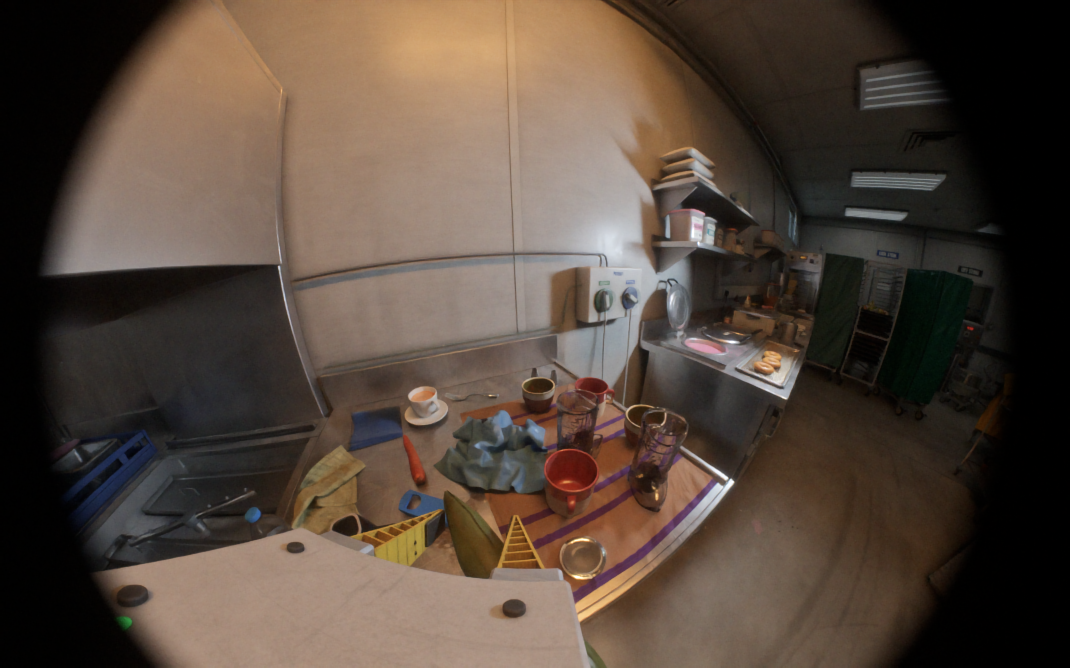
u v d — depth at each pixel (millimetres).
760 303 2086
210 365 348
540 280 802
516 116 578
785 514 714
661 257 1012
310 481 326
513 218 694
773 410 579
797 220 2863
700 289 1295
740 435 678
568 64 557
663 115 795
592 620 565
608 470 406
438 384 734
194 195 121
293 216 420
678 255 923
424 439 507
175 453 240
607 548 260
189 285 263
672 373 982
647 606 573
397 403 652
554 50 517
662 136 831
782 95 711
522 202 690
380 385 651
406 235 582
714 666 258
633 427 426
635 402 1294
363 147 444
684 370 918
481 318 754
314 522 254
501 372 820
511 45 462
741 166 1240
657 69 690
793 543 549
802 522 617
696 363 843
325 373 581
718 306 1494
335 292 539
